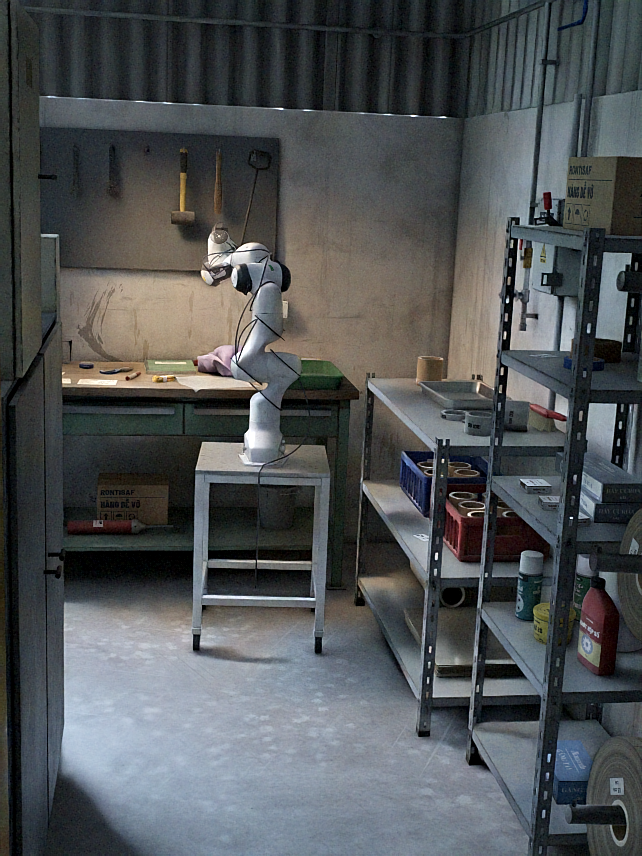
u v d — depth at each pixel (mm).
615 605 2993
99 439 5148
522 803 2977
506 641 3070
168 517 5060
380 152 5054
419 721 3552
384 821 3085
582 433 2616
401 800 3193
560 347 3871
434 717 3697
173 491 5251
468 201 4991
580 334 2563
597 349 2988
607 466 2987
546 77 4044
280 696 3798
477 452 3389
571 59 3806
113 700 3718
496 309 4580
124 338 5066
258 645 4202
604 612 2825
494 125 4628
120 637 4220
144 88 4857
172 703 3715
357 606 4627
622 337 3370
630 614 2407
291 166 5010
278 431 4148
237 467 4036
